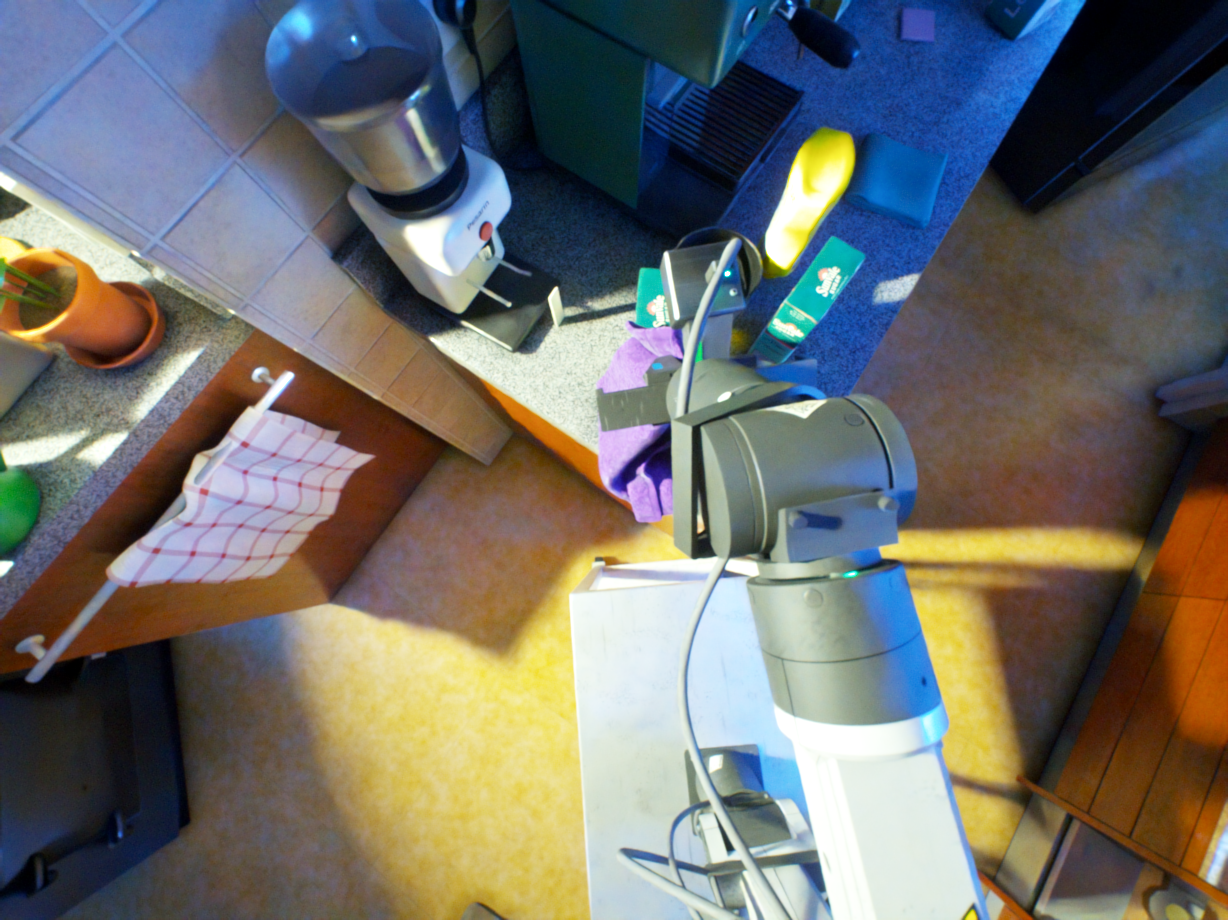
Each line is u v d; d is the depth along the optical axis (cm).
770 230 54.0
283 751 131.5
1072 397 147.8
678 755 55.3
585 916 122.2
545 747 130.4
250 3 35.9
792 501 16.2
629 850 30.8
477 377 80.6
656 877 23.5
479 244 47.9
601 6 41.8
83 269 54.4
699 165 62.6
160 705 126.5
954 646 133.7
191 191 39.4
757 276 53.9
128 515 67.7
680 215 62.9
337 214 52.3
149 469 66.5
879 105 69.2
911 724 14.6
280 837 127.2
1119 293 154.6
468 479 146.1
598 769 55.1
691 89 64.0
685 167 63.7
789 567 16.9
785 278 63.8
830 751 15.2
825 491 16.2
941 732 15.0
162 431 64.8
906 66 70.5
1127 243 158.2
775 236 51.7
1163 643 114.6
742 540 16.8
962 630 134.5
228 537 80.5
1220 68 109.9
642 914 52.1
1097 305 153.9
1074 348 151.0
